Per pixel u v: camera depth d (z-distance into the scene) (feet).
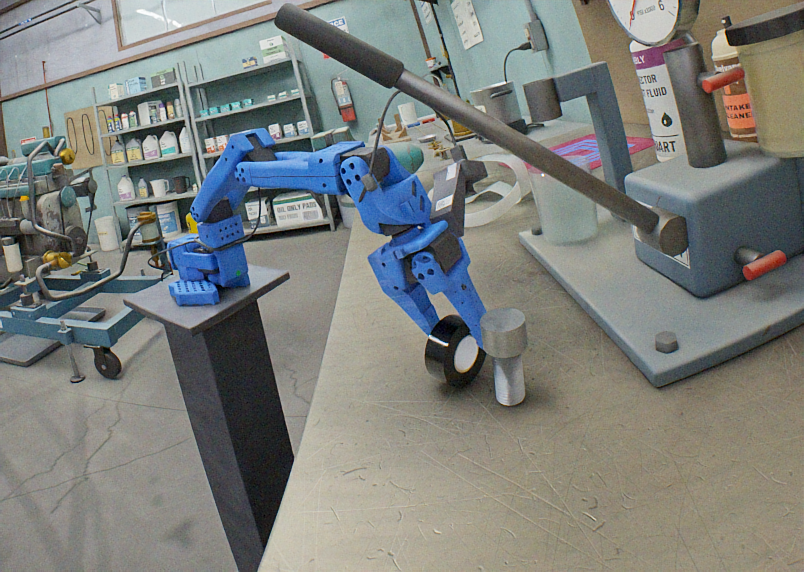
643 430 0.385
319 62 13.513
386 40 12.843
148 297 1.627
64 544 2.185
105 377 5.372
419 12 11.634
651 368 0.476
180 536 2.313
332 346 1.076
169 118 13.884
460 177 0.978
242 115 14.189
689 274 0.594
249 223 13.130
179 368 1.546
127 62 16.026
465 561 0.313
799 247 0.454
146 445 3.677
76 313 8.255
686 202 0.619
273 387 1.521
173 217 13.518
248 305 1.594
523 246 1.321
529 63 4.358
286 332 6.068
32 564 1.916
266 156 1.350
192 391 1.479
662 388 0.443
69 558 2.030
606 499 0.306
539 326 0.826
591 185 0.740
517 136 0.824
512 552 0.297
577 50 3.121
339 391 0.848
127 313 5.940
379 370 0.892
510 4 4.526
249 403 1.416
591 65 1.203
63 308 6.793
